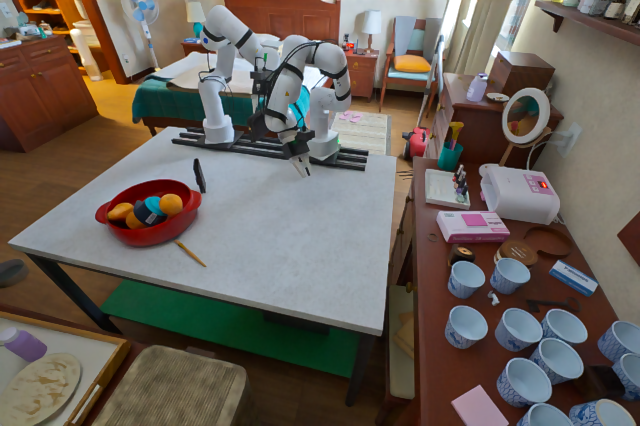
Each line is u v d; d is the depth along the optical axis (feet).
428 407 1.905
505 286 2.487
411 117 11.295
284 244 3.086
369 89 11.789
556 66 3.963
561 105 3.721
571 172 3.338
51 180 7.792
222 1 12.032
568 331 2.218
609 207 2.725
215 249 3.013
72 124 10.024
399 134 10.200
